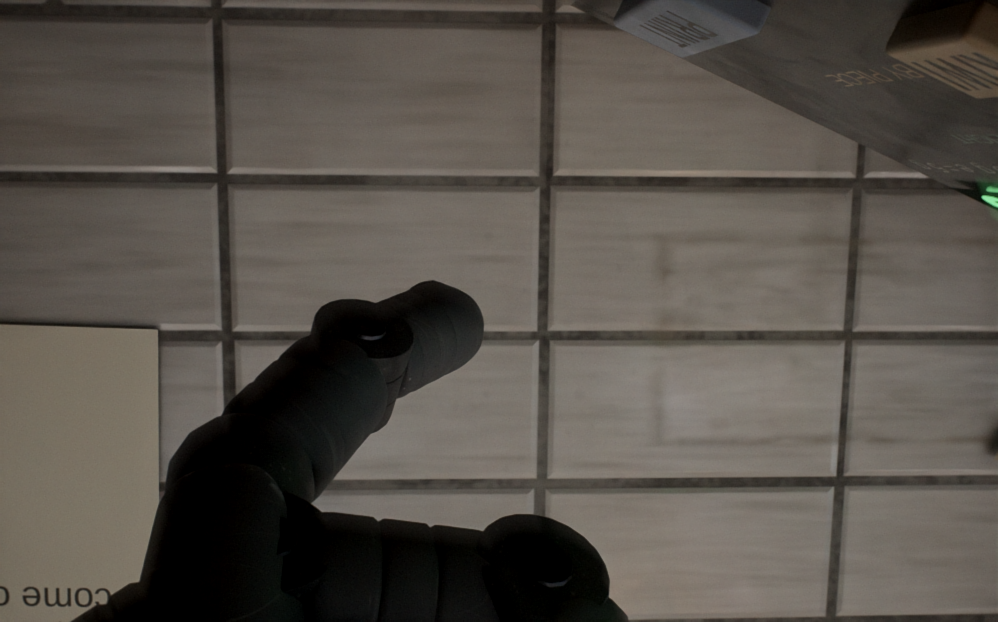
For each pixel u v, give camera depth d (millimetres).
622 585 342
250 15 307
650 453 335
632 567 341
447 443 331
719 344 330
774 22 170
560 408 331
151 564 115
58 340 318
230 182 314
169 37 307
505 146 317
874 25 147
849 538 343
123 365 320
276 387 141
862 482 340
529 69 314
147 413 323
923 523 344
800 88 212
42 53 306
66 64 307
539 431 332
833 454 338
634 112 317
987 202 239
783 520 341
